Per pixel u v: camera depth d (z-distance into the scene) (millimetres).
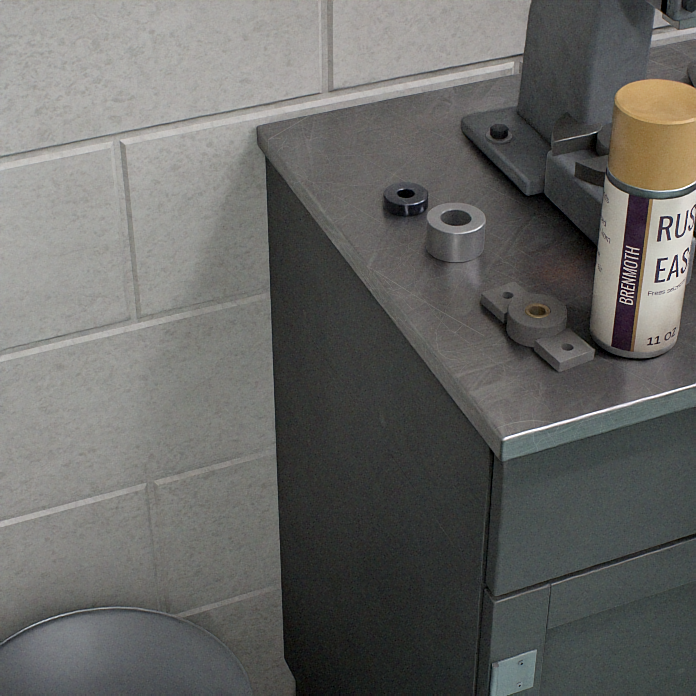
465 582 1265
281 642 1890
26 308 1490
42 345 1525
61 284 1491
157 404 1616
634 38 1314
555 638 1292
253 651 1879
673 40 1617
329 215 1346
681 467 1221
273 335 1615
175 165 1468
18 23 1330
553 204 1360
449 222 1306
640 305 1150
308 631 1765
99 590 1727
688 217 1117
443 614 1332
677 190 1096
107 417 1599
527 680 1293
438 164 1415
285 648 1885
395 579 1431
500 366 1175
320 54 1466
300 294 1496
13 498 1609
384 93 1515
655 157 1079
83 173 1434
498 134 1413
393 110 1497
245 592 1824
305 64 1463
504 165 1392
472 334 1208
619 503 1216
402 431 1320
